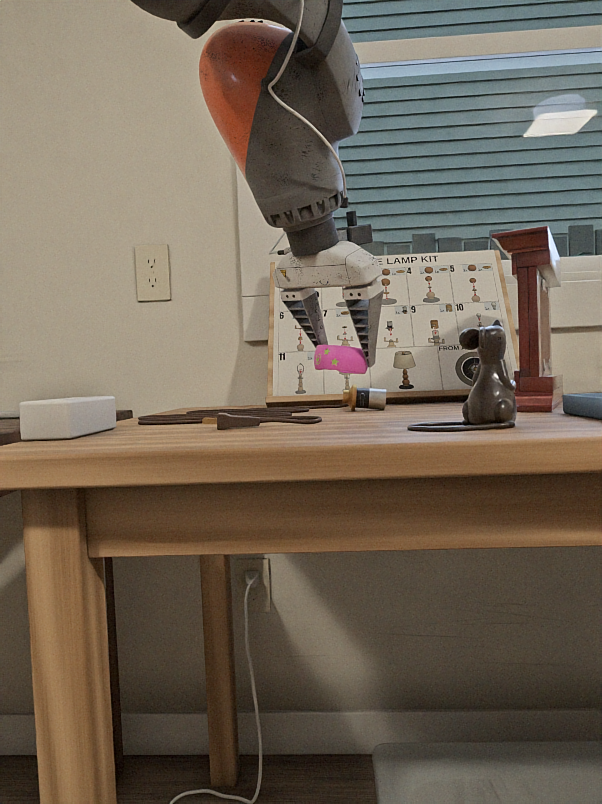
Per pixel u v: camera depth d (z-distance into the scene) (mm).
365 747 1166
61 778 492
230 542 490
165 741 1188
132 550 495
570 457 422
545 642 1148
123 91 1145
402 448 428
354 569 1163
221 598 1073
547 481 473
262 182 601
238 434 545
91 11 1141
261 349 1153
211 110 582
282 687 1182
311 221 629
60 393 1180
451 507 478
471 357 970
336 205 629
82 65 1147
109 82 1145
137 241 1157
